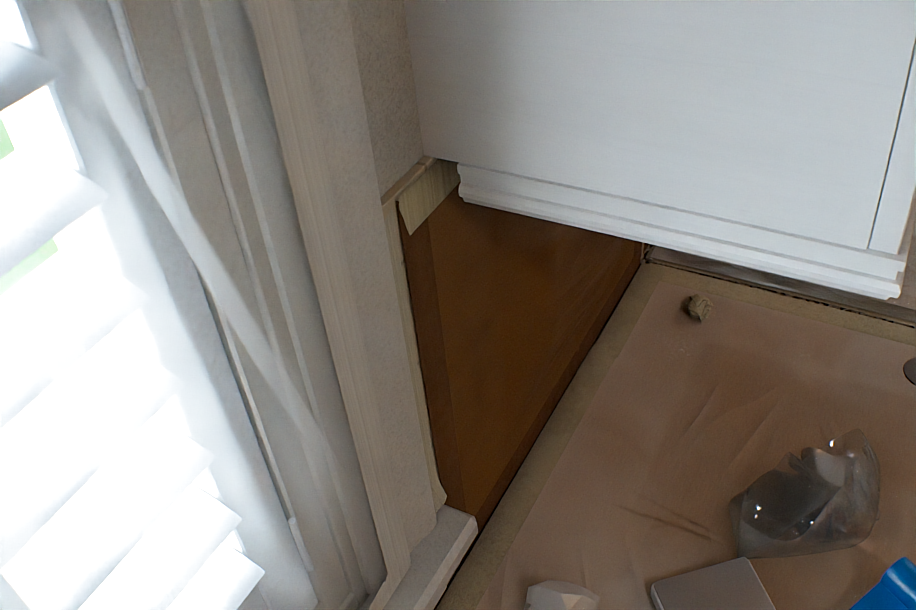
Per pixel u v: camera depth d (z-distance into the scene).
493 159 0.598
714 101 0.491
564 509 0.926
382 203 0.582
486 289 0.767
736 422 0.998
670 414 1.017
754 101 0.479
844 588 0.818
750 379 1.048
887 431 0.963
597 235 0.942
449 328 0.718
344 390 0.564
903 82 0.430
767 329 1.114
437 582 0.734
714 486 0.930
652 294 1.188
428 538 0.765
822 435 0.969
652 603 0.829
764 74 0.466
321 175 0.486
